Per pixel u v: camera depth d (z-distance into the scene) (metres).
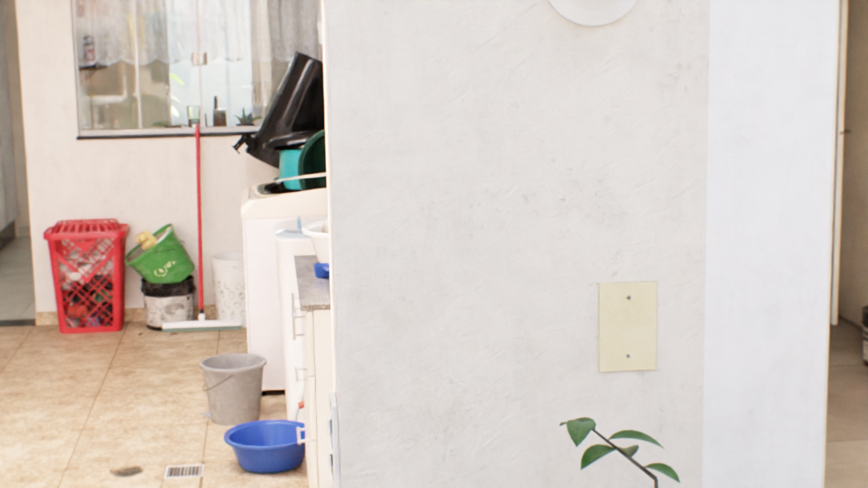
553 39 1.842
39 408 6.299
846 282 7.767
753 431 1.968
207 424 6.013
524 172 1.867
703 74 1.874
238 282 7.778
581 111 1.862
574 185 1.878
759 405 1.963
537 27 1.837
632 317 1.915
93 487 5.236
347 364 1.882
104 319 7.851
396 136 1.839
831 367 6.757
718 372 1.947
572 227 1.888
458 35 1.826
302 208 6.291
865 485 5.108
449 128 1.845
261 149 7.589
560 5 1.826
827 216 1.928
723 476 1.974
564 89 1.855
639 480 1.960
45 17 7.708
